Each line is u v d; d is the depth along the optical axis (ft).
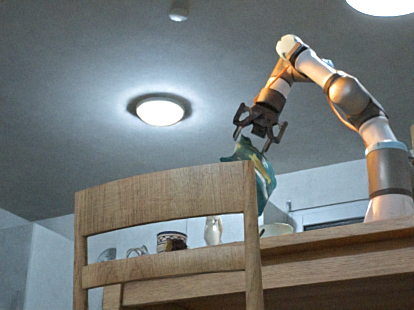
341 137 16.219
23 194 19.630
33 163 17.811
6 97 14.916
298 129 15.918
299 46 6.081
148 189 4.534
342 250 4.948
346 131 15.956
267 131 6.425
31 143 16.815
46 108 15.300
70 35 12.884
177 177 4.470
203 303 6.466
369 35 12.697
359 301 6.292
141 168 17.945
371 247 4.859
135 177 4.602
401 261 4.727
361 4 7.428
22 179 18.714
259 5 11.999
